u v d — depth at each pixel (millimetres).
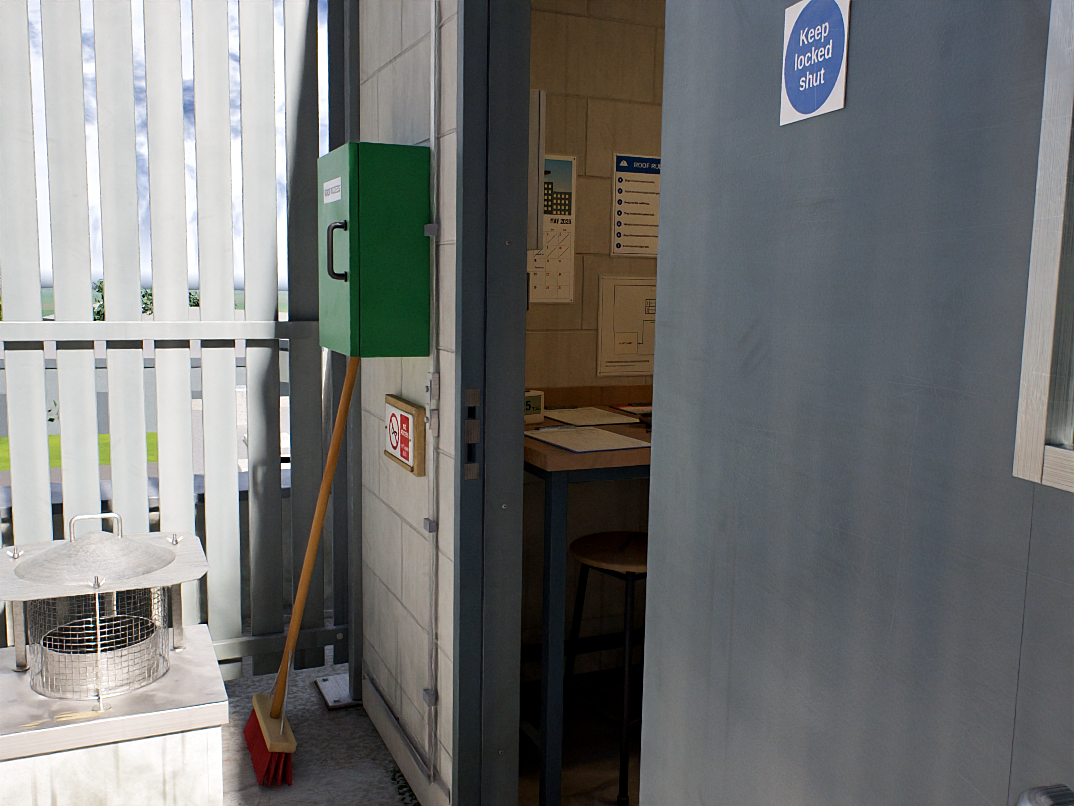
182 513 2726
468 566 2057
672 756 1137
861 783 770
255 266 2723
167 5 2551
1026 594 598
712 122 1007
